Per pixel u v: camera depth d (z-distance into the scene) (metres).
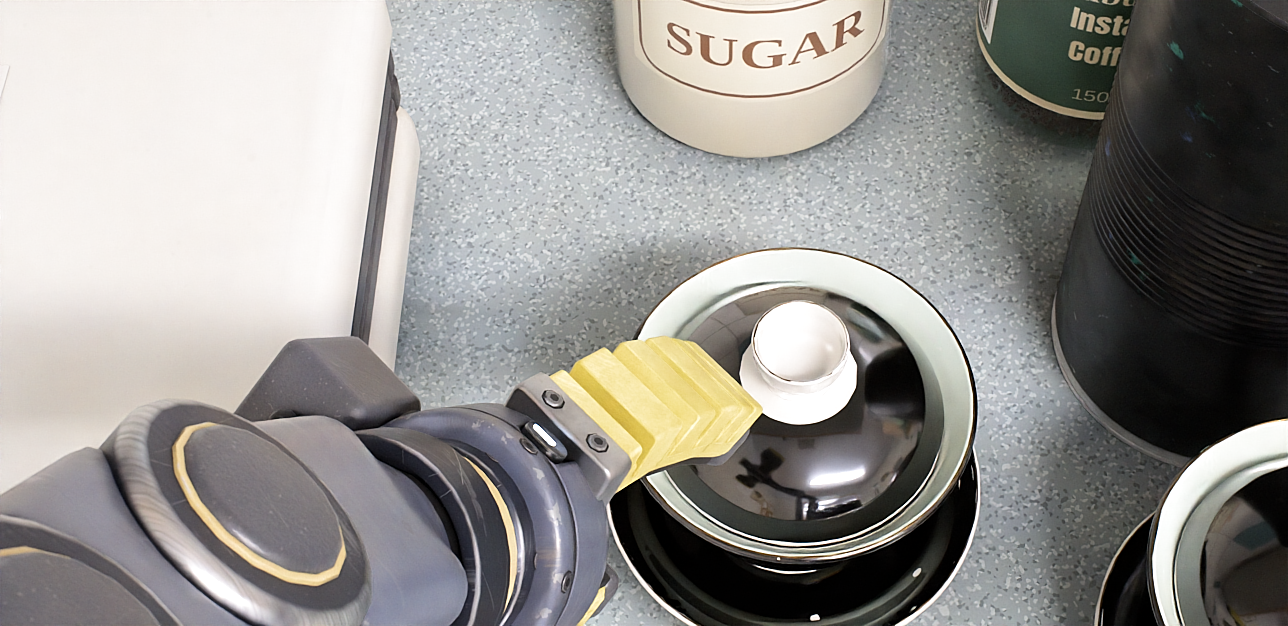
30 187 0.532
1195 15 0.461
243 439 0.263
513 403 0.362
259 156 0.535
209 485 0.249
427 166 0.672
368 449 0.320
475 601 0.313
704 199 0.660
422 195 0.665
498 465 0.343
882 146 0.671
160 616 0.221
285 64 0.554
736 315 0.538
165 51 0.559
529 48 0.702
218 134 0.540
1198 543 0.503
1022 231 0.648
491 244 0.652
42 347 0.501
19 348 0.501
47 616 0.201
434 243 0.653
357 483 0.295
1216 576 0.493
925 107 0.680
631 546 0.561
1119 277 0.552
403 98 0.690
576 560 0.345
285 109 0.545
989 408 0.610
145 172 0.533
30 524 0.217
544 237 0.653
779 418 0.514
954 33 0.700
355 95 0.553
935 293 0.635
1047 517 0.587
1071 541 0.582
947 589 0.575
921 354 0.540
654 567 0.561
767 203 0.658
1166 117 0.492
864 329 0.532
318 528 0.259
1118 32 0.612
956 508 0.568
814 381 0.502
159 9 0.568
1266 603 0.483
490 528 0.319
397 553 0.287
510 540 0.332
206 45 0.559
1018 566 0.578
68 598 0.205
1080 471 0.596
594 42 0.703
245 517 0.248
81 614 0.205
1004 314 0.630
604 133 0.678
